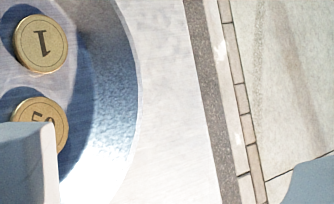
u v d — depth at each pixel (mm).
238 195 1613
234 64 1672
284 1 1894
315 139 1931
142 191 235
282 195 1757
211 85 1585
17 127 118
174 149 251
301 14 1962
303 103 1904
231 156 1611
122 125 215
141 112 218
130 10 242
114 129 215
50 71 203
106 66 219
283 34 1867
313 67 1977
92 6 213
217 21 1638
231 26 1683
